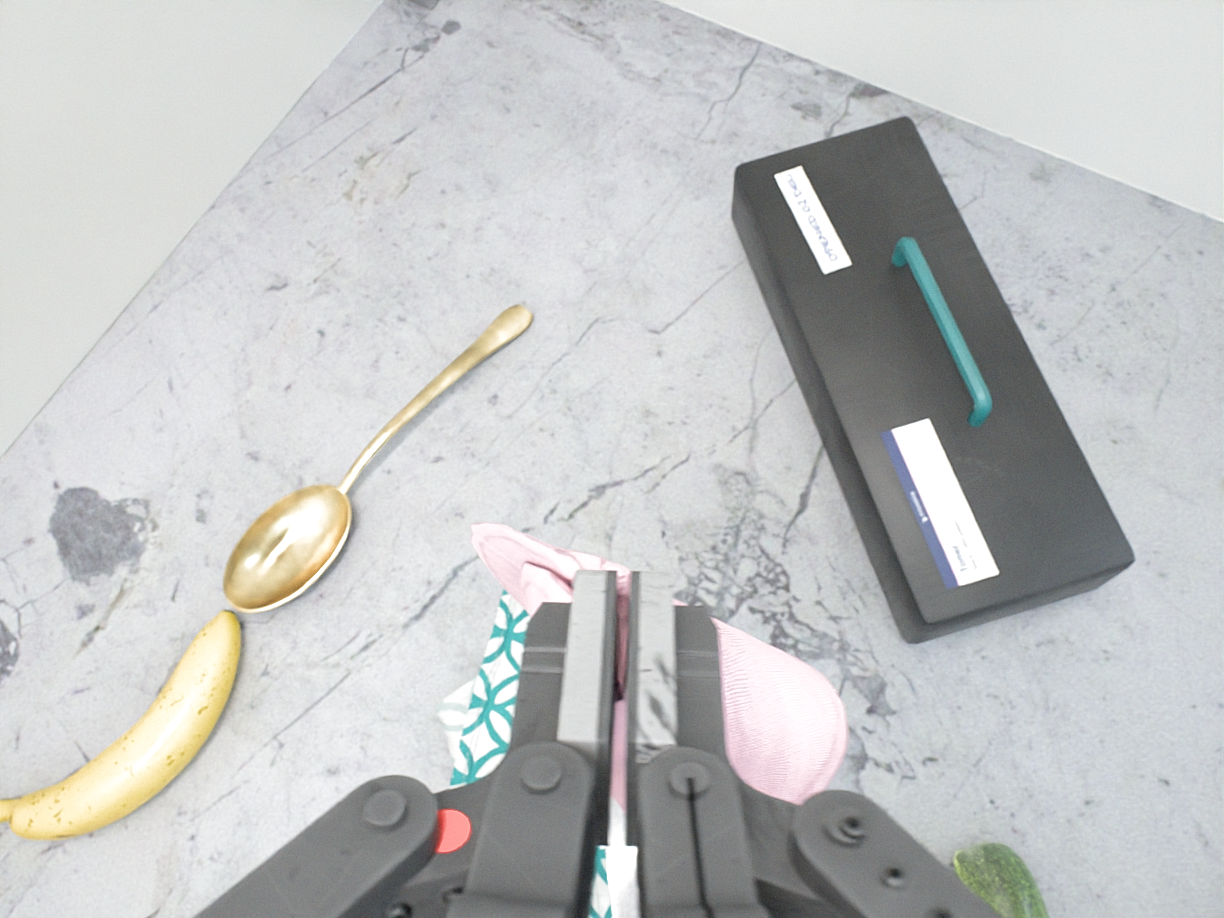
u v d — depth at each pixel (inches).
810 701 7.71
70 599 22.84
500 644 21.60
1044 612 20.99
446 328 24.60
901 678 20.75
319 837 4.70
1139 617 20.80
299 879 4.52
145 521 23.39
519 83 27.16
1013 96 24.13
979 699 20.47
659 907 4.36
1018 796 19.76
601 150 26.15
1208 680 20.25
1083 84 22.81
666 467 22.83
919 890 4.45
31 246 22.25
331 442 23.74
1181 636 20.60
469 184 26.09
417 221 25.81
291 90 27.11
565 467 23.03
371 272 25.36
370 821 4.70
